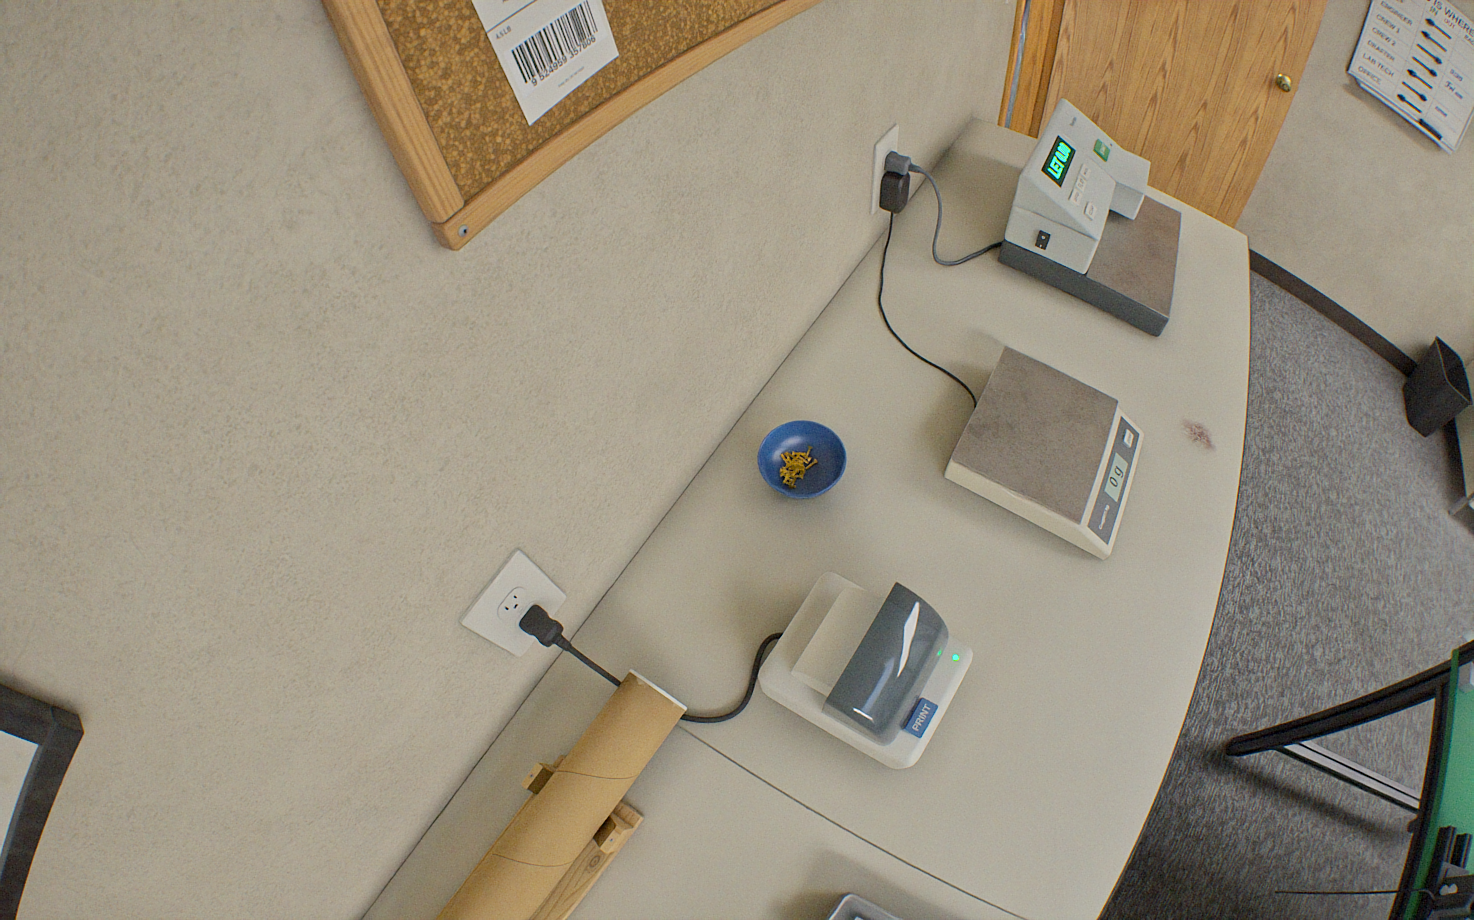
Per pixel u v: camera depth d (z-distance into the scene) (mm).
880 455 734
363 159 236
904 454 731
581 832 488
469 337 355
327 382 278
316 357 266
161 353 188
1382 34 836
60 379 145
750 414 784
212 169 173
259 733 309
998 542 659
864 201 812
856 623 501
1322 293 1807
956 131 1066
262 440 255
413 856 533
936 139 975
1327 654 1209
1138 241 824
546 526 522
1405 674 1077
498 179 298
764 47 451
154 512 208
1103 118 1877
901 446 737
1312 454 1552
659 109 393
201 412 217
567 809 488
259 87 172
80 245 133
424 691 461
